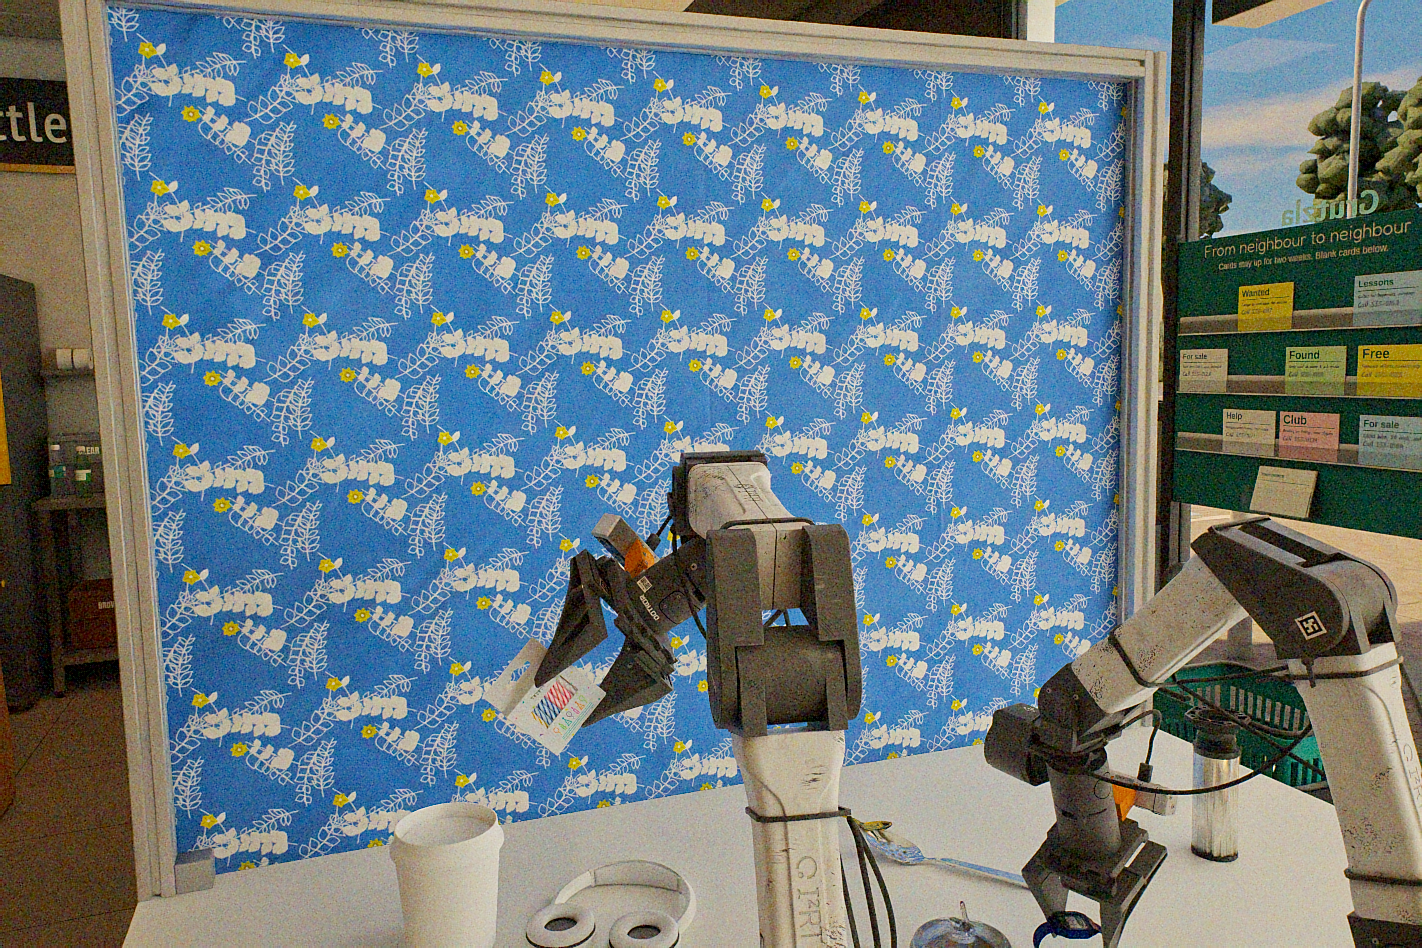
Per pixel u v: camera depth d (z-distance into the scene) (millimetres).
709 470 844
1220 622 889
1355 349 2271
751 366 1498
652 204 1429
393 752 1381
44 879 3012
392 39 1303
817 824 647
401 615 1368
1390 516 2221
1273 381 2462
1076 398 1687
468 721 1410
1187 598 906
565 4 1329
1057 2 5054
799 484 1540
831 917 641
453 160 1339
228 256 1264
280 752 1335
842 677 663
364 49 1293
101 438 1203
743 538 675
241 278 1271
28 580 4556
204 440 1273
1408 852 786
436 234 1340
